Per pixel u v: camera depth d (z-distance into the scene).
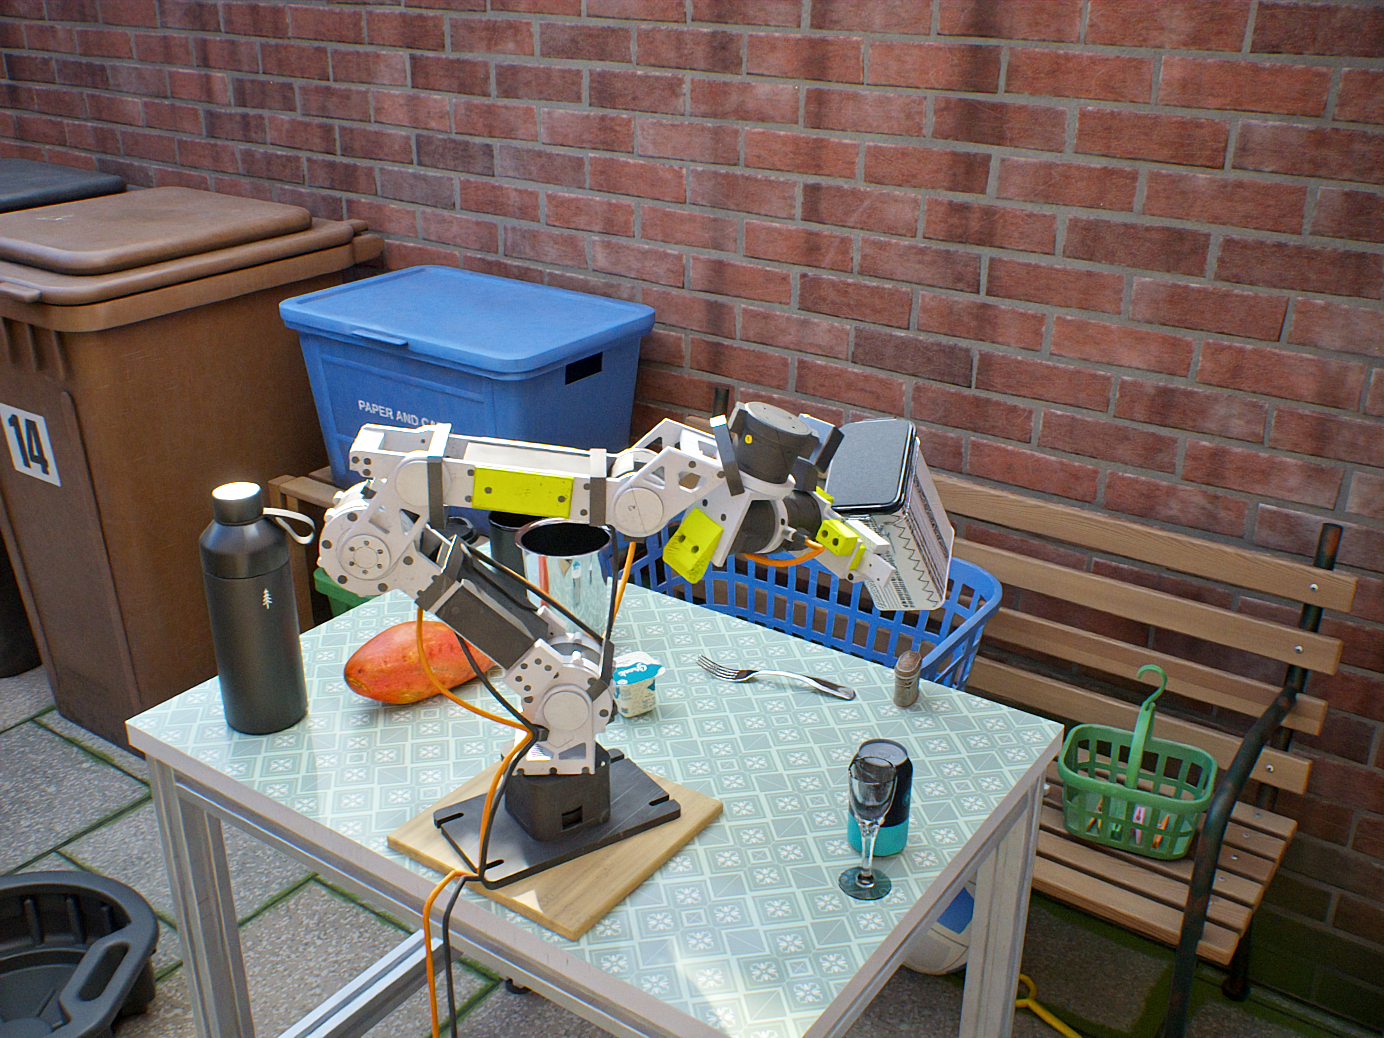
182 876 1.600
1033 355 2.113
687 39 2.286
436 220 2.769
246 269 2.541
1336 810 2.067
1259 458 1.960
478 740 1.485
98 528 2.538
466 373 2.251
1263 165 1.828
